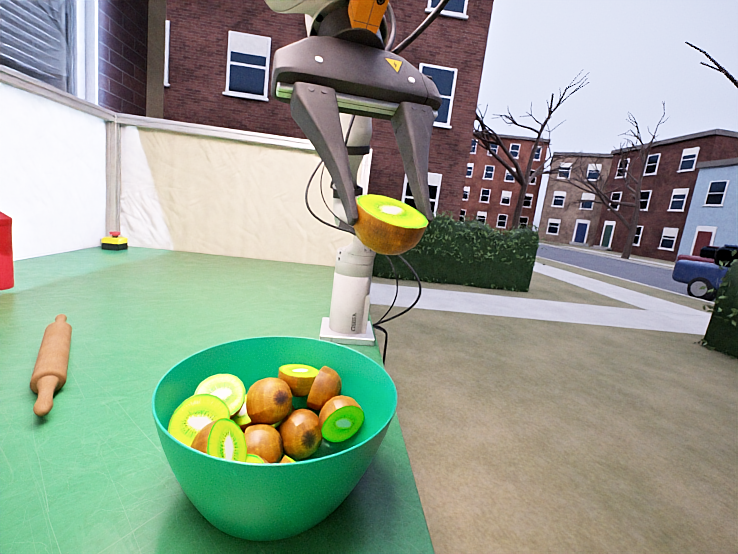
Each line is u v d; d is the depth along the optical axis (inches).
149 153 62.08
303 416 16.07
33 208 47.00
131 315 31.40
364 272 30.86
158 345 26.24
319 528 13.09
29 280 37.65
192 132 60.64
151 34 83.26
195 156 62.94
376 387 16.89
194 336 28.59
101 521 12.35
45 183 48.51
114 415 17.93
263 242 66.53
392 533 13.25
